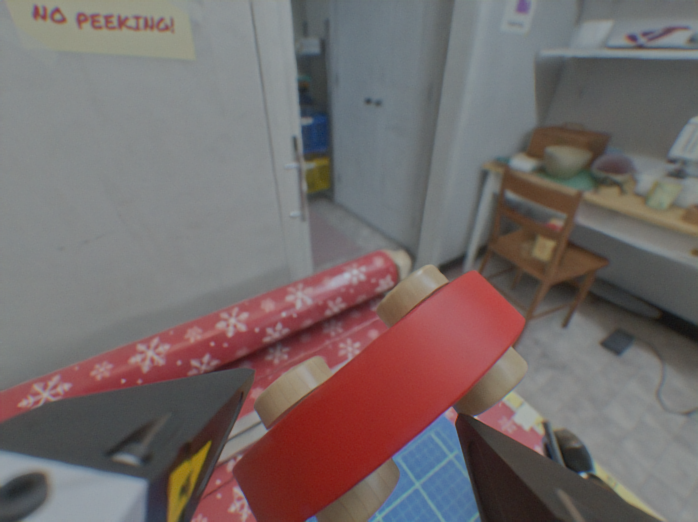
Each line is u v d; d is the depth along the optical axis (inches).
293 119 43.10
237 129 17.93
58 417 2.34
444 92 58.34
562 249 48.48
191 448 2.47
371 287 19.37
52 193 14.86
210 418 2.80
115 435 2.27
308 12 96.61
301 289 17.61
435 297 3.80
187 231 19.17
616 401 52.95
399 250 91.82
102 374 13.26
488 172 71.48
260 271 23.55
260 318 16.20
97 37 13.17
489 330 3.72
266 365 17.56
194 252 20.05
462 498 12.32
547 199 46.73
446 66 56.31
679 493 42.13
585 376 56.93
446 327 3.60
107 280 18.03
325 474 3.38
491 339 3.64
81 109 14.02
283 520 3.69
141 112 15.21
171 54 14.71
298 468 3.53
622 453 46.25
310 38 90.96
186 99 15.94
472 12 49.49
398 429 3.23
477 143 64.40
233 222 20.51
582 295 61.01
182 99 15.85
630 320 68.32
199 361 14.85
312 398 3.55
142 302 19.78
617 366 58.65
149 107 15.29
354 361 3.51
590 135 61.23
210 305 22.61
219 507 12.19
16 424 2.16
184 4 14.15
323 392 3.52
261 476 3.86
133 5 13.30
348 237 98.11
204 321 15.56
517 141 71.81
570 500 2.78
